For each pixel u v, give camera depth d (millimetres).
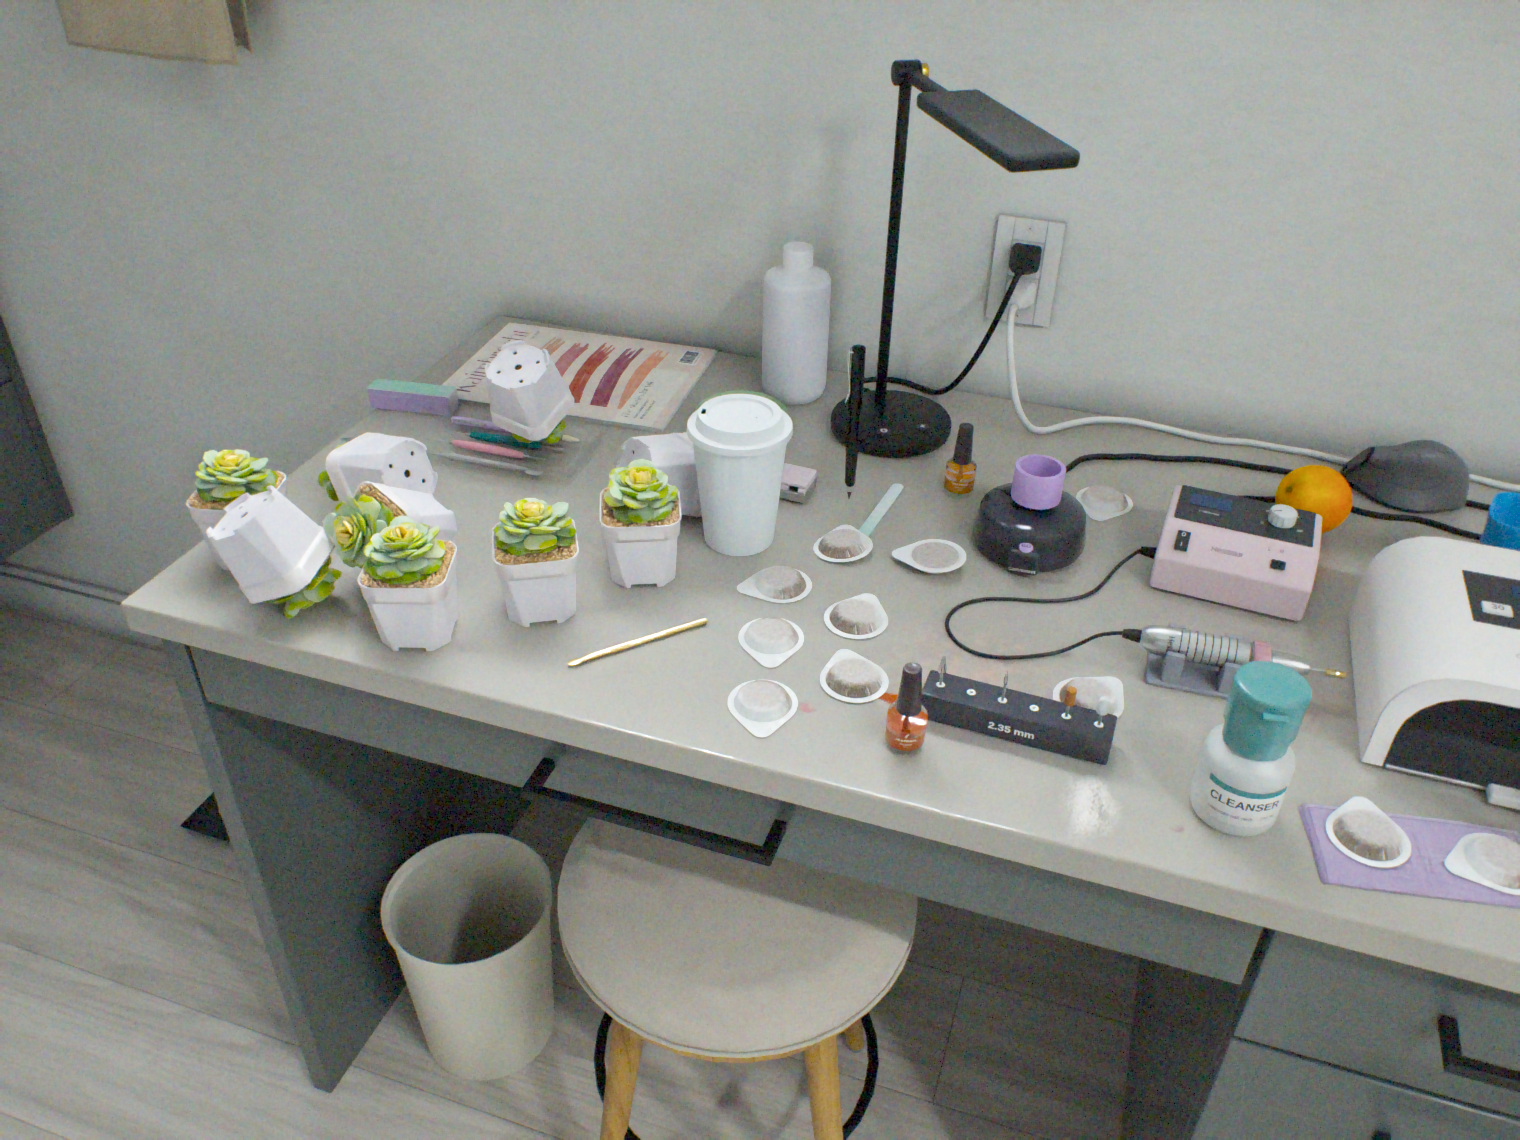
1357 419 1269
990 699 917
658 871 1154
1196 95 1153
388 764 1448
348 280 1601
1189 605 1064
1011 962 1652
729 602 1055
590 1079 1499
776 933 1098
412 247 1539
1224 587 1051
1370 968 830
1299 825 853
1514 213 1120
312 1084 1487
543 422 1213
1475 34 1056
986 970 1641
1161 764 900
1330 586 1091
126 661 2136
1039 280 1294
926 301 1354
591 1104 1472
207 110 1527
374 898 1480
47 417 1946
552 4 1309
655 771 961
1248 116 1148
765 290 1299
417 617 970
